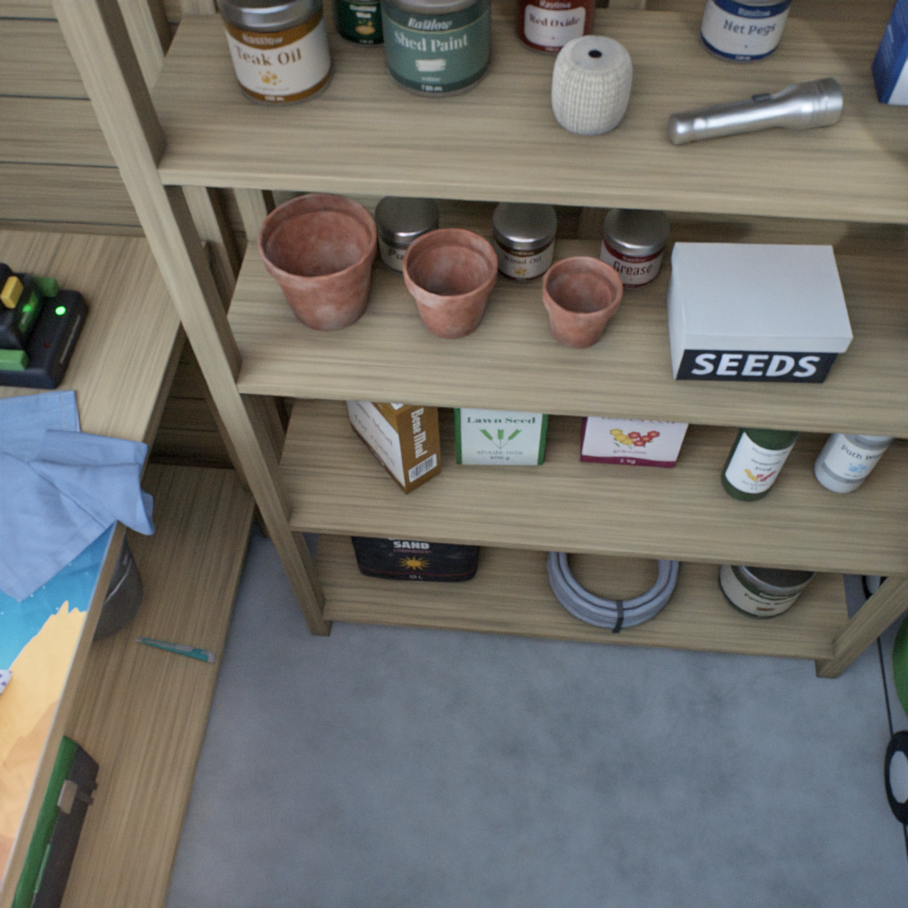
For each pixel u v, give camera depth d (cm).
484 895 172.8
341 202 123.0
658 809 180.1
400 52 93.7
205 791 183.7
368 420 153.4
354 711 191.5
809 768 183.4
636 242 122.8
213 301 111.4
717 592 191.3
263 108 96.6
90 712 170.8
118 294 136.7
